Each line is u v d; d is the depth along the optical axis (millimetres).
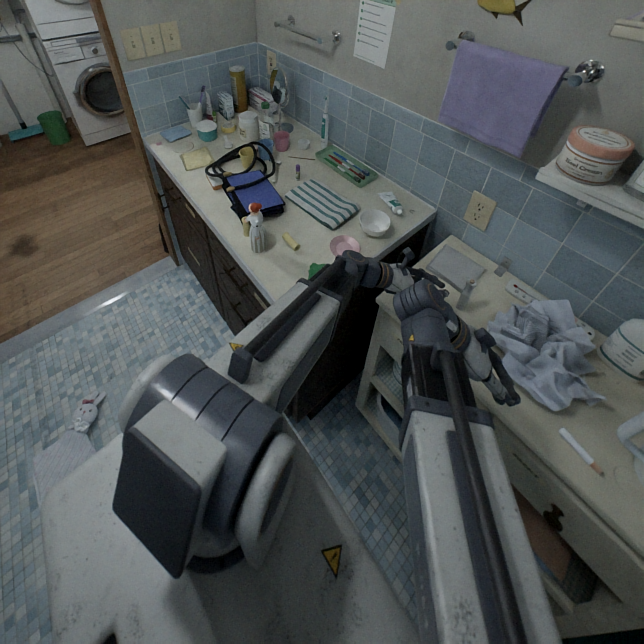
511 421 733
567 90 761
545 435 717
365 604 365
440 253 1070
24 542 1174
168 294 1877
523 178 900
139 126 1494
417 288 559
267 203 1115
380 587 374
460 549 298
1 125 3143
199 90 1594
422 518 324
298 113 1609
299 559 387
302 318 524
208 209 1169
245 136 1485
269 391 384
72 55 2629
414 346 468
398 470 1299
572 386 757
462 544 301
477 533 305
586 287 877
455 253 1067
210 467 297
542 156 849
